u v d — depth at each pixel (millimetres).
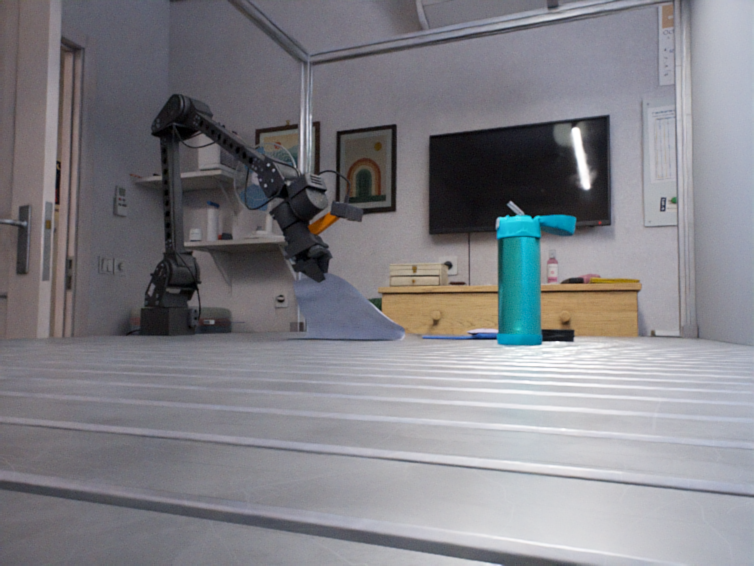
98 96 2788
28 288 1554
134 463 145
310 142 2201
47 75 1575
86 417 213
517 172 2406
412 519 105
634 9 1823
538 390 311
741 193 1117
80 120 2691
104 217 2808
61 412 225
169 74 3227
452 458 154
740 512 112
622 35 2376
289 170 1199
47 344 855
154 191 3117
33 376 368
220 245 2719
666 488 135
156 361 510
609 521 105
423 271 2187
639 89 2340
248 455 154
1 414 220
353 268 2751
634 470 142
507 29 1956
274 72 2978
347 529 105
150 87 3104
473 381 356
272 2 3007
